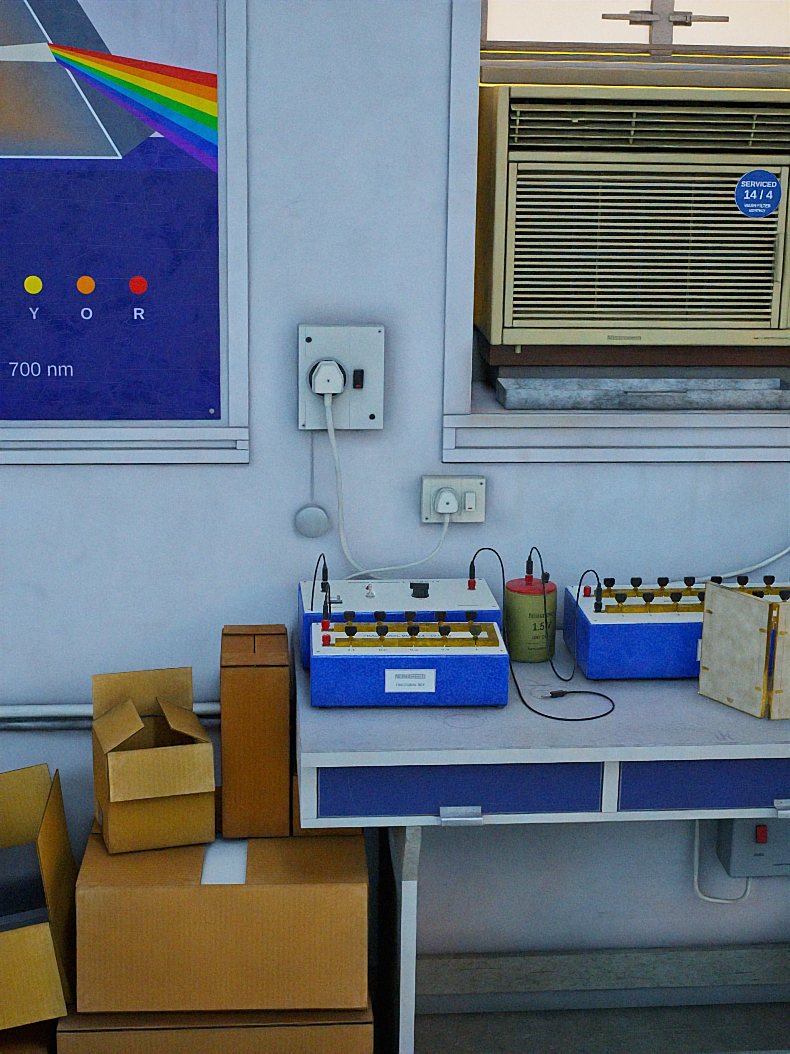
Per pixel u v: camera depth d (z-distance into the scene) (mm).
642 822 3008
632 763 2425
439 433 2796
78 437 2735
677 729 2454
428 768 2400
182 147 2640
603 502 2850
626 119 2758
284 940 2504
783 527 2889
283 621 2857
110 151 2633
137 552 2805
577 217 2795
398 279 2726
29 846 2758
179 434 2747
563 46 2944
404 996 2543
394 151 2674
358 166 2675
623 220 2843
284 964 2504
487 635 2574
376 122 2660
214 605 2839
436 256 2721
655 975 3048
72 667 2846
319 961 2507
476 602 2693
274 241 2694
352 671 2489
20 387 2715
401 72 2643
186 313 2707
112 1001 2488
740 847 2931
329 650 2496
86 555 2799
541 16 3004
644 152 2799
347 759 2366
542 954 3024
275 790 2642
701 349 2951
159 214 2664
